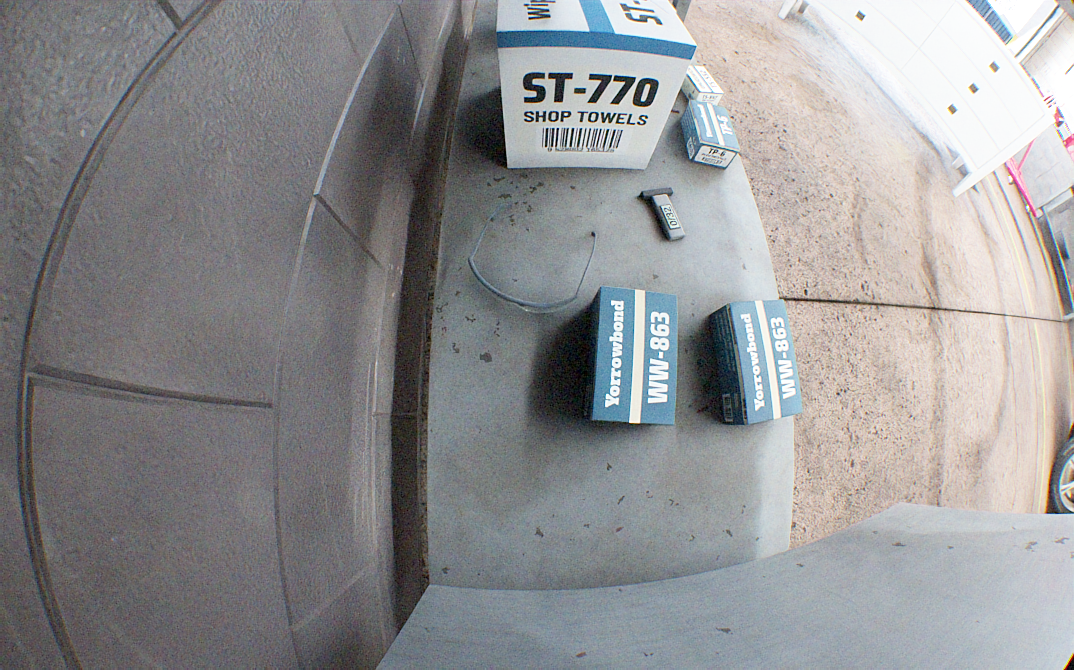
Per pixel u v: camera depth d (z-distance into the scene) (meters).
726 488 0.407
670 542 0.392
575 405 0.442
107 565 0.062
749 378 0.385
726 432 0.426
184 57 0.103
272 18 0.163
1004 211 0.842
